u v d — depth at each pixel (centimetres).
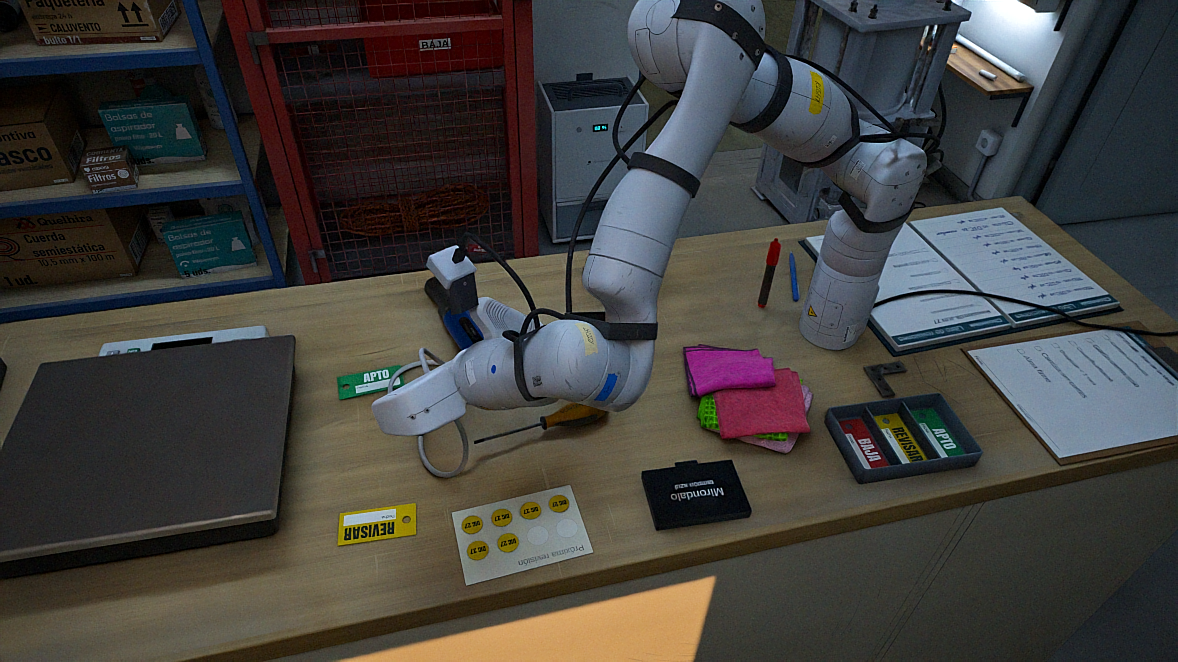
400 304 119.1
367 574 84.4
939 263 129.4
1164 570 189.6
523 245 257.9
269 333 113.2
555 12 262.5
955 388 109.1
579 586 86.9
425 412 75.6
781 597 103.6
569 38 269.9
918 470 96.1
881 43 246.6
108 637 78.2
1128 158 288.5
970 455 96.2
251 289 247.6
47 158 213.4
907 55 252.2
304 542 87.1
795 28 269.4
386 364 109.1
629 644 101.4
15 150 209.4
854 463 95.9
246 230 244.5
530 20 205.9
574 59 275.6
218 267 247.4
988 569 116.0
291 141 211.9
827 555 98.4
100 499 82.7
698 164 64.6
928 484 96.1
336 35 196.1
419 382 75.6
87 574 83.3
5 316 232.0
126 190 217.8
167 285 243.0
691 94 62.4
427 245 267.4
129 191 217.4
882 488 95.4
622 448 98.9
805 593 104.7
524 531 89.0
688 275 127.0
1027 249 133.4
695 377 106.2
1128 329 118.4
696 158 64.1
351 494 92.2
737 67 64.1
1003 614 132.0
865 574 105.5
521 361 67.2
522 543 87.8
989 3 286.7
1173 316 265.1
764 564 95.5
